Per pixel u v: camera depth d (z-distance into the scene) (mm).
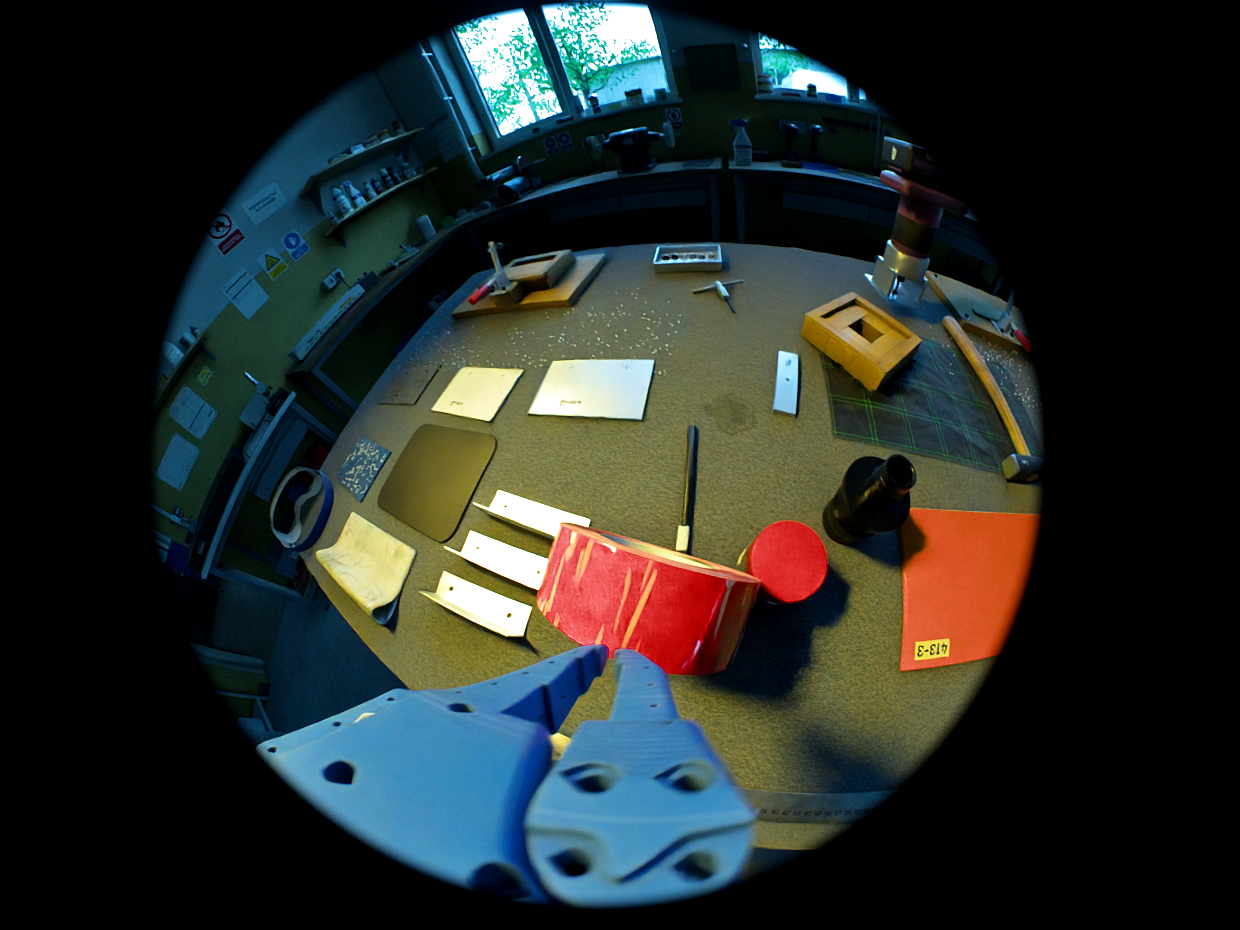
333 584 330
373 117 1054
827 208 916
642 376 364
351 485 426
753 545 180
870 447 238
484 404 420
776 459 266
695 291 435
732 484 267
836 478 236
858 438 246
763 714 159
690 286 455
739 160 971
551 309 522
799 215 1389
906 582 163
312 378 1508
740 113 965
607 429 339
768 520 239
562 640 233
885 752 98
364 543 348
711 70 749
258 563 1192
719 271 464
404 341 1998
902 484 142
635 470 303
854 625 169
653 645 111
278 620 1360
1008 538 121
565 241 2245
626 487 296
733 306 401
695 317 406
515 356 468
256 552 1157
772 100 808
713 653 115
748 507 251
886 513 152
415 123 1308
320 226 1192
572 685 72
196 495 793
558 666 72
